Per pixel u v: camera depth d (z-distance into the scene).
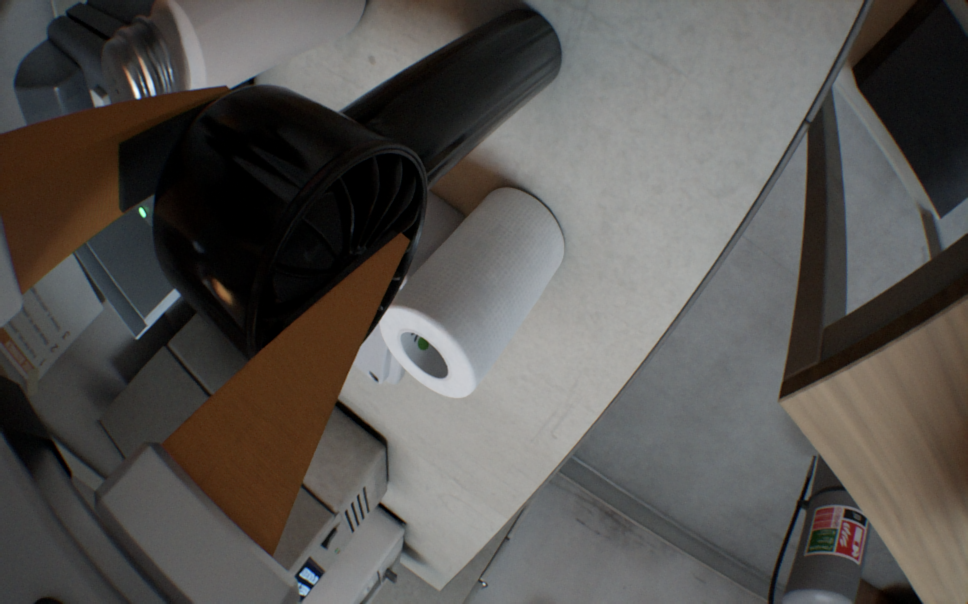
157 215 0.088
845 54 0.103
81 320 0.441
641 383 1.657
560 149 0.189
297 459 0.060
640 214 0.186
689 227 0.176
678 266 0.190
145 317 0.304
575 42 0.156
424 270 0.188
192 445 0.053
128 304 0.314
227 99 0.091
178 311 0.594
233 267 0.080
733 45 0.125
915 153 0.528
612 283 0.217
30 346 0.374
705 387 1.488
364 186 0.093
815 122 0.450
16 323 0.346
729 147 0.147
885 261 0.874
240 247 0.079
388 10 0.188
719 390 1.458
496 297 0.184
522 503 0.437
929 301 0.168
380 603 1.203
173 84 0.134
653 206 0.180
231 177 0.081
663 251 0.190
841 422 0.231
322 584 0.696
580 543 2.011
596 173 0.187
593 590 1.898
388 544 0.754
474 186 0.228
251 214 0.079
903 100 0.498
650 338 0.223
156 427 0.484
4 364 0.348
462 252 0.190
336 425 0.533
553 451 0.342
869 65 0.532
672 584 1.938
